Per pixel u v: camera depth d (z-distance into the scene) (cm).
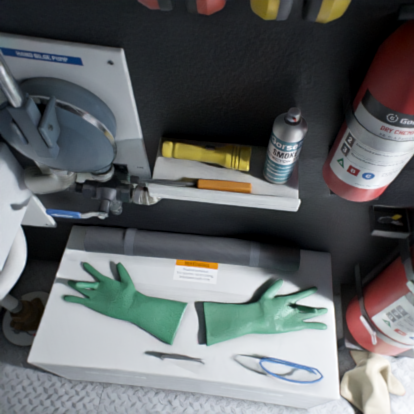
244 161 72.6
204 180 73.0
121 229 112.6
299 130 62.6
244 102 69.5
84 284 107.2
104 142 70.3
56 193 105.2
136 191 88.1
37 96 64.6
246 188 72.4
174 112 73.5
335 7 45.5
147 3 47.9
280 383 100.5
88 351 103.5
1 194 88.9
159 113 74.1
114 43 62.2
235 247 109.5
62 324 106.7
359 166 62.3
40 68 66.9
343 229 105.1
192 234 113.3
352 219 99.9
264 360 99.4
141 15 57.6
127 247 109.9
